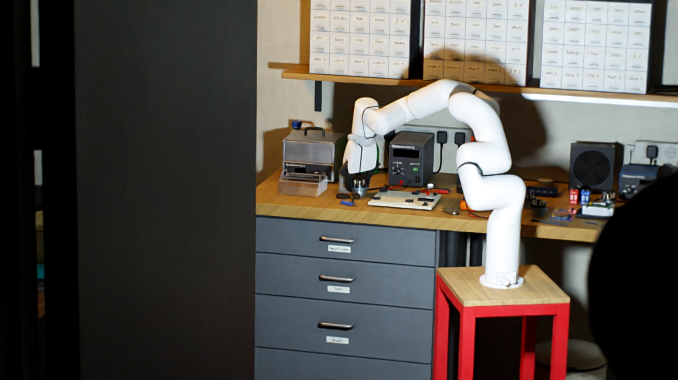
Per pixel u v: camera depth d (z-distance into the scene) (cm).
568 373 530.3
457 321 559.6
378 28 542.3
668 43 539.0
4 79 171.7
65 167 180.7
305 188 539.6
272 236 523.5
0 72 170.7
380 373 525.1
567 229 499.0
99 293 190.6
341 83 568.2
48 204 182.1
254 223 259.8
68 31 177.1
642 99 526.0
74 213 181.7
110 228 192.9
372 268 517.9
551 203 527.4
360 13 542.6
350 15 543.5
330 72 549.5
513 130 557.5
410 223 510.3
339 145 551.2
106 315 193.6
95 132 185.7
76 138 179.9
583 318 566.2
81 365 186.3
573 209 517.8
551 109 552.9
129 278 201.0
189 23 218.3
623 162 551.1
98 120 186.4
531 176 559.6
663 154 543.7
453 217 508.0
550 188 542.1
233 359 252.6
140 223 203.7
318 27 546.1
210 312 238.0
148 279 208.4
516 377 576.7
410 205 516.5
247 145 252.3
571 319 567.3
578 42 527.7
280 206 519.2
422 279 514.8
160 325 214.7
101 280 191.0
